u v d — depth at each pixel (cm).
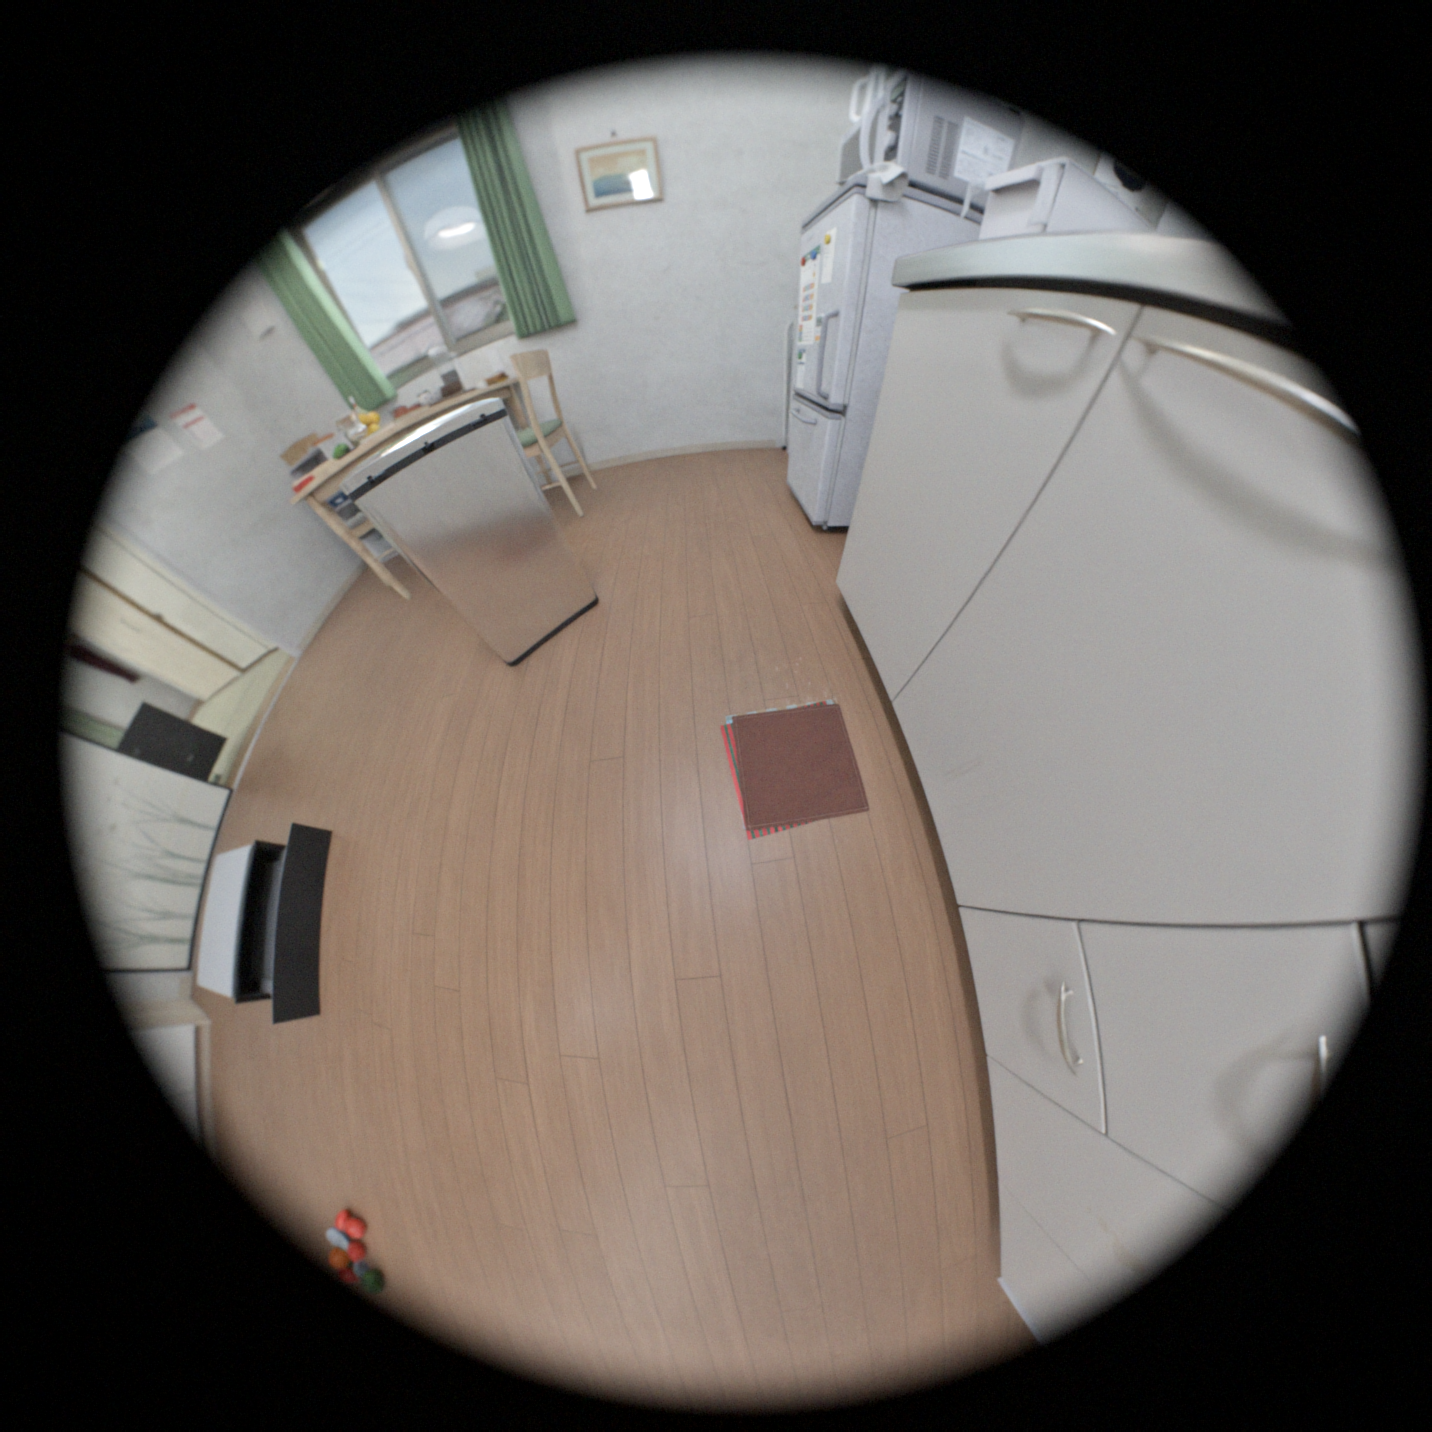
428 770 66.3
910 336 26.0
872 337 47.3
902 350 28.9
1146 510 11.9
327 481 49.1
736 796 63.5
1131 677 16.8
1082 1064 16.1
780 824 60.2
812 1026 43.0
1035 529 23.0
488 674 81.1
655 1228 21.6
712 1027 43.3
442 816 60.6
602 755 68.1
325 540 106.1
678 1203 25.1
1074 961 21.3
